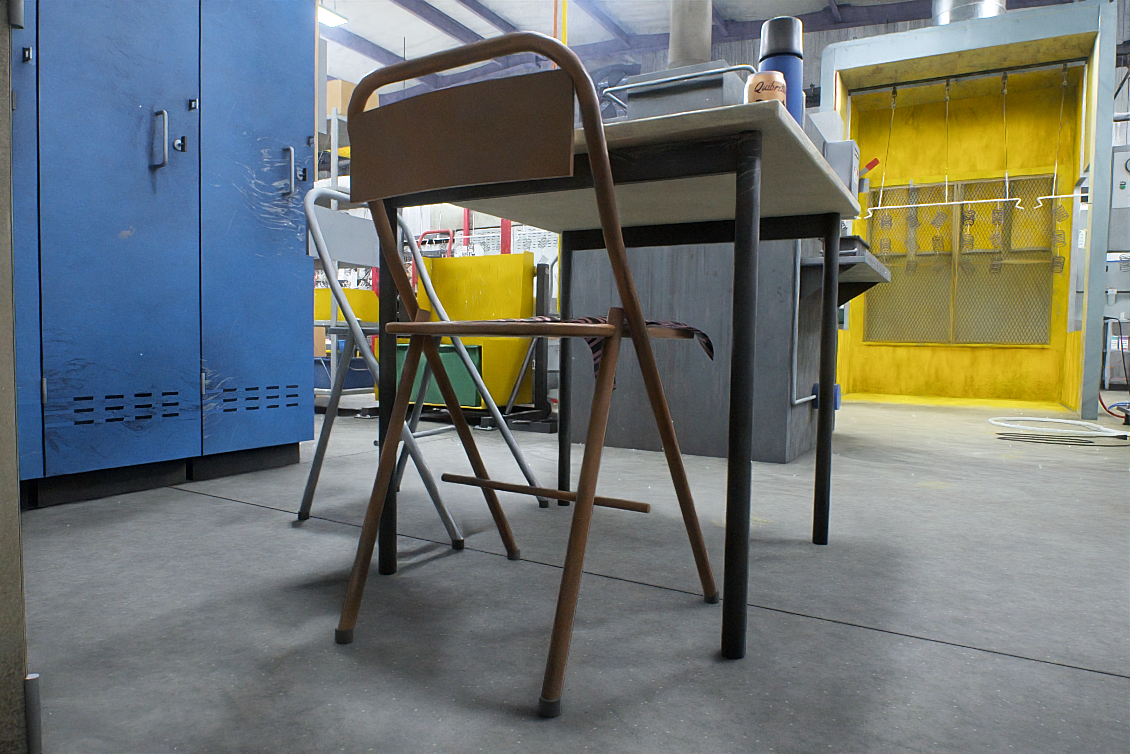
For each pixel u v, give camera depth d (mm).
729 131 938
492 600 1176
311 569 1313
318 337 5048
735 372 953
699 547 1119
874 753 746
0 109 485
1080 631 1074
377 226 1043
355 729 777
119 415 1832
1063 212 5636
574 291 2968
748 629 1072
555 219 1651
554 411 4330
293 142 2264
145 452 1895
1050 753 746
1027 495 2077
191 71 1956
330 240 1706
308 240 1629
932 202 6092
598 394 895
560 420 1848
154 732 759
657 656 975
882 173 6292
